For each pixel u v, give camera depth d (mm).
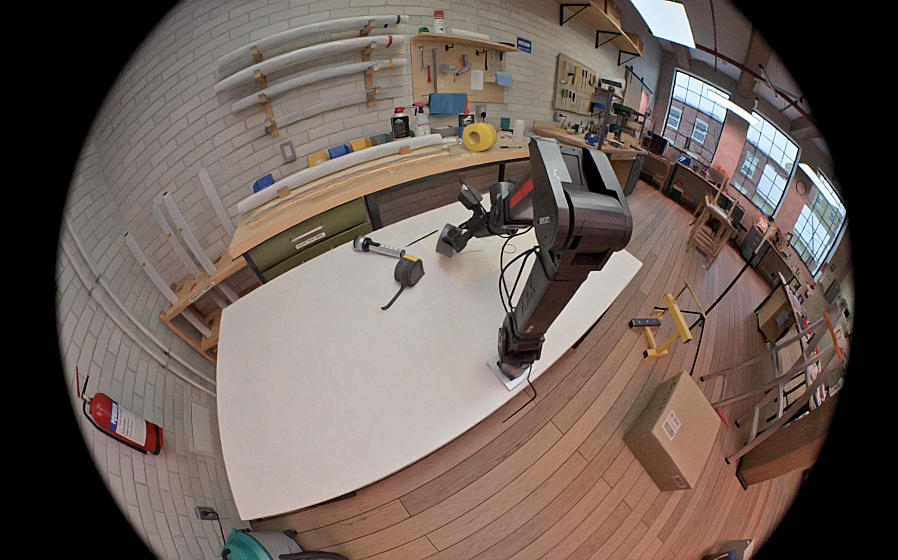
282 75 585
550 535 577
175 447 314
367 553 515
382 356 504
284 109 735
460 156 927
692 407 664
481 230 521
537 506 697
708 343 1136
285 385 434
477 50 1005
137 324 335
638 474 689
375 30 656
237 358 463
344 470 326
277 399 407
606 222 160
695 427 586
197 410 626
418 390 452
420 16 681
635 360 1160
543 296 251
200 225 751
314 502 265
